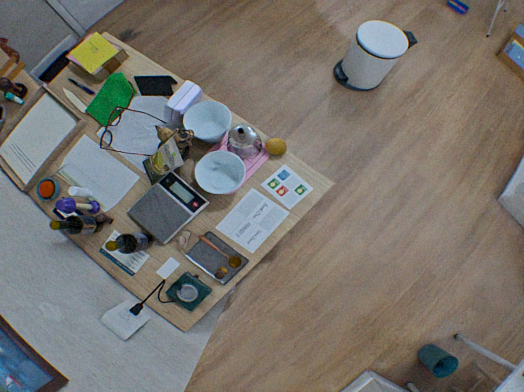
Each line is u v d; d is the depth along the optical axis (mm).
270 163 815
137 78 759
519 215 1585
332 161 1689
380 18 1789
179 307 778
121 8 1800
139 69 843
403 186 1677
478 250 1640
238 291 1621
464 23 1801
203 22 1779
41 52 1602
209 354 1583
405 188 1676
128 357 514
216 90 1728
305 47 1759
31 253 583
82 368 397
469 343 1422
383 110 1720
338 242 1647
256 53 1753
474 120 1720
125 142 820
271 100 1722
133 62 846
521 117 1728
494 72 1760
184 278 757
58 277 590
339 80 1725
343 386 1561
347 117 1714
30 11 1263
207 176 779
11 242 551
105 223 799
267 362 1580
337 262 1637
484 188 1677
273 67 1743
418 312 1606
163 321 759
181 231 798
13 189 755
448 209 1665
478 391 1538
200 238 780
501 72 1761
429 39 1777
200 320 926
